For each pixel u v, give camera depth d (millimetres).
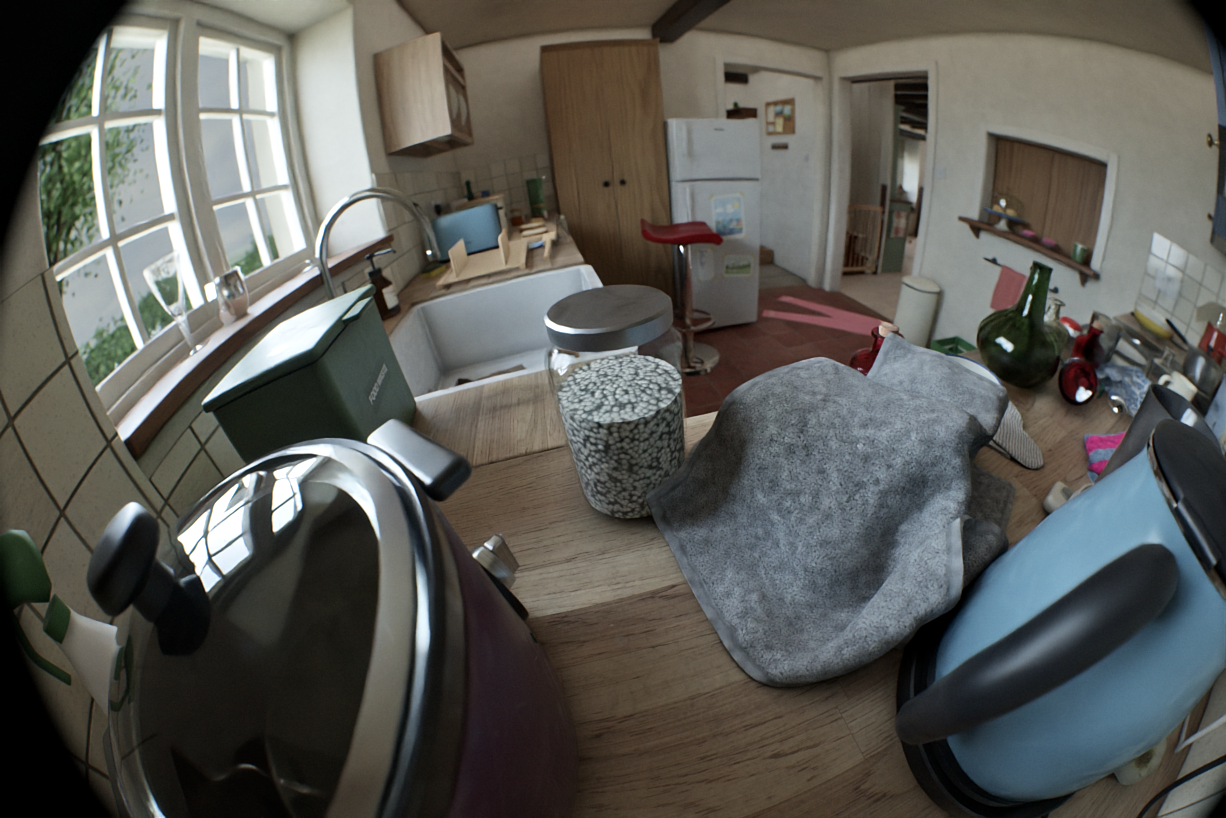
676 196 2052
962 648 143
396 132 898
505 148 2048
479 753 72
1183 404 124
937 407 228
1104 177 763
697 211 2112
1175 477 51
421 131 932
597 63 1526
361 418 294
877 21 1247
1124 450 165
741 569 264
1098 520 90
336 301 340
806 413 258
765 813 134
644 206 2122
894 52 1508
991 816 78
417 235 1256
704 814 138
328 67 556
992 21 711
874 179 3261
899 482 223
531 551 294
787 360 2301
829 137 2497
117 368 187
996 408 251
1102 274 947
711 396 2045
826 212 2917
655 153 1940
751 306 2601
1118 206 716
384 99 805
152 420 175
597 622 244
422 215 579
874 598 194
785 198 3441
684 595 258
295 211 736
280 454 139
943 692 80
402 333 788
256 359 236
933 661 168
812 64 2084
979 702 64
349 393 279
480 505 335
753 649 211
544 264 1039
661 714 191
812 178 2943
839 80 2099
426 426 443
